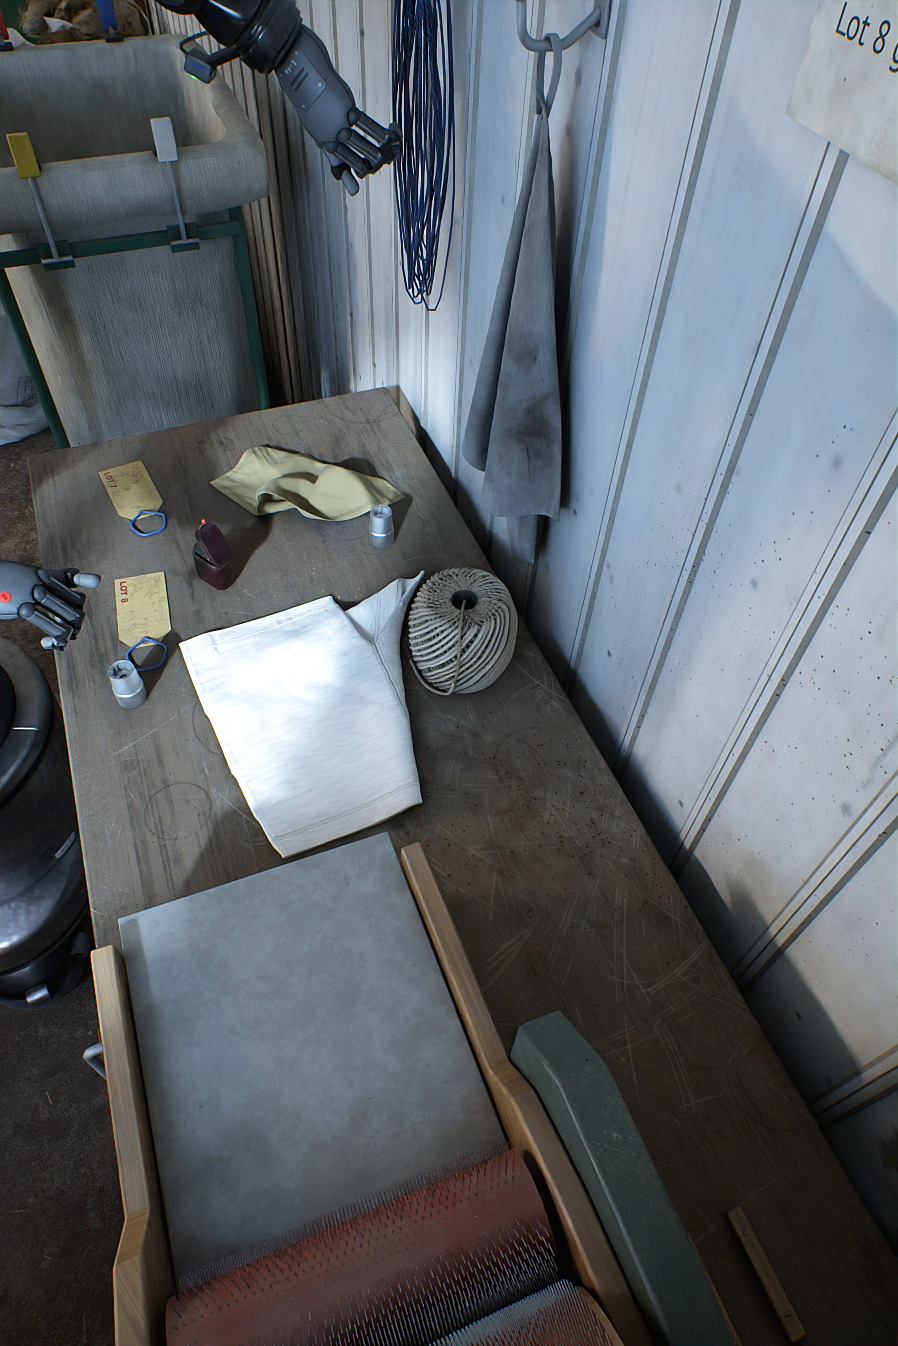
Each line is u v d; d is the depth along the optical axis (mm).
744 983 784
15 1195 1305
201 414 1641
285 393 2349
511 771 857
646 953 746
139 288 1436
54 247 1276
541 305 720
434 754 867
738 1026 710
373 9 1011
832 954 651
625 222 650
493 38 764
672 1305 427
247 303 1479
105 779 838
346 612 961
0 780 1183
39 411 2405
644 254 639
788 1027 740
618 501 774
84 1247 1267
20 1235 1274
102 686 908
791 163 485
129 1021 616
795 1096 678
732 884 765
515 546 963
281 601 990
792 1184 640
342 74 1179
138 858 788
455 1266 475
